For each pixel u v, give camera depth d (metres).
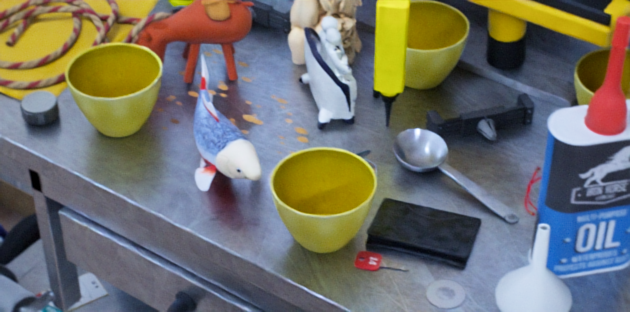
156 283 1.358
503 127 1.389
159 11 1.565
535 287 1.162
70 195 1.380
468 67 1.469
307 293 1.205
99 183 1.319
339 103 1.372
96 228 1.377
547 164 1.150
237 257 1.241
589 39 1.295
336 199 1.272
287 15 1.516
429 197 1.305
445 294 1.200
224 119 1.298
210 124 1.290
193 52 1.435
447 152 1.334
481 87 1.449
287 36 1.525
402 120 1.402
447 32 1.461
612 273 1.223
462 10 1.543
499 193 1.310
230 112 1.412
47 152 1.357
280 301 1.256
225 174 1.271
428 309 1.185
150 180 1.323
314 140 1.375
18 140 1.372
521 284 1.169
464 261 1.230
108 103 1.316
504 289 1.183
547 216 1.179
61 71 1.467
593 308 1.187
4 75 1.460
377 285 1.209
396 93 1.357
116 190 1.311
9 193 2.531
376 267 1.224
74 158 1.350
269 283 1.232
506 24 1.413
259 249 1.245
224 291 1.306
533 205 1.297
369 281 1.213
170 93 1.438
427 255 1.235
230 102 1.426
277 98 1.432
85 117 1.403
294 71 1.471
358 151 1.361
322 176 1.267
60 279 1.499
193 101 1.427
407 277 1.217
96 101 1.316
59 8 1.536
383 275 1.219
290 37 1.466
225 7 1.399
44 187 1.403
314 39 1.368
